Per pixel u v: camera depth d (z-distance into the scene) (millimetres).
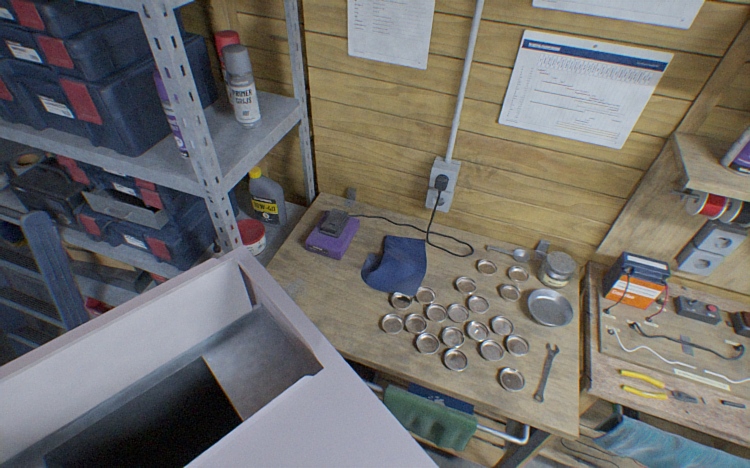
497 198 1217
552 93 951
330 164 1359
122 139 920
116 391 653
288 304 602
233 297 719
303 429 479
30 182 1313
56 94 926
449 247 1279
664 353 1008
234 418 928
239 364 723
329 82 1149
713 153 849
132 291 1698
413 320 1083
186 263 1262
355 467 453
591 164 1043
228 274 678
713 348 1024
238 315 758
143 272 1665
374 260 1225
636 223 1085
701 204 859
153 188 1064
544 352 1033
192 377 751
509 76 966
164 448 820
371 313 1094
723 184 773
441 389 966
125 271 1652
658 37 816
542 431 1016
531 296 1124
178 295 628
